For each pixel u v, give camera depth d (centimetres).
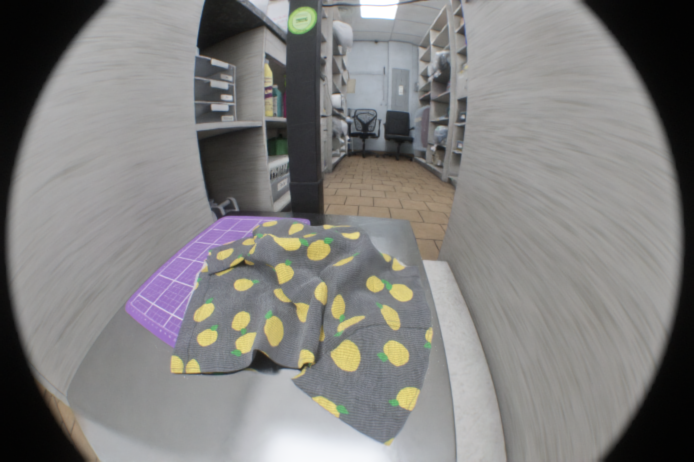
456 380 21.6
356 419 9.8
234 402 10.2
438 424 9.0
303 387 11.9
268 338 13.5
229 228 34.1
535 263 17.3
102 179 13.8
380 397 11.3
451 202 147.5
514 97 16.8
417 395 11.3
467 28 19.8
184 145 32.6
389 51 281.3
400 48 273.1
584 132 6.9
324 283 18.4
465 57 123.8
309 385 12.0
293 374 13.2
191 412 8.2
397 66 299.6
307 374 12.7
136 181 21.8
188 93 27.7
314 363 13.9
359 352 12.9
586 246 9.1
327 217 38.6
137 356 10.3
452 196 162.9
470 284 34.4
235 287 20.4
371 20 192.3
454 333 29.1
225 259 22.9
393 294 20.6
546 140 13.3
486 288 28.5
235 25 35.4
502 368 18.9
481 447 11.3
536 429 7.2
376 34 245.2
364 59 305.8
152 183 26.0
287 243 19.5
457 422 15.8
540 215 16.5
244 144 71.7
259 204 86.6
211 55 47.2
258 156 74.4
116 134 14.0
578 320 8.7
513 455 7.4
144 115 18.8
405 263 26.1
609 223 5.9
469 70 26.6
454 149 187.0
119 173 17.3
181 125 29.7
